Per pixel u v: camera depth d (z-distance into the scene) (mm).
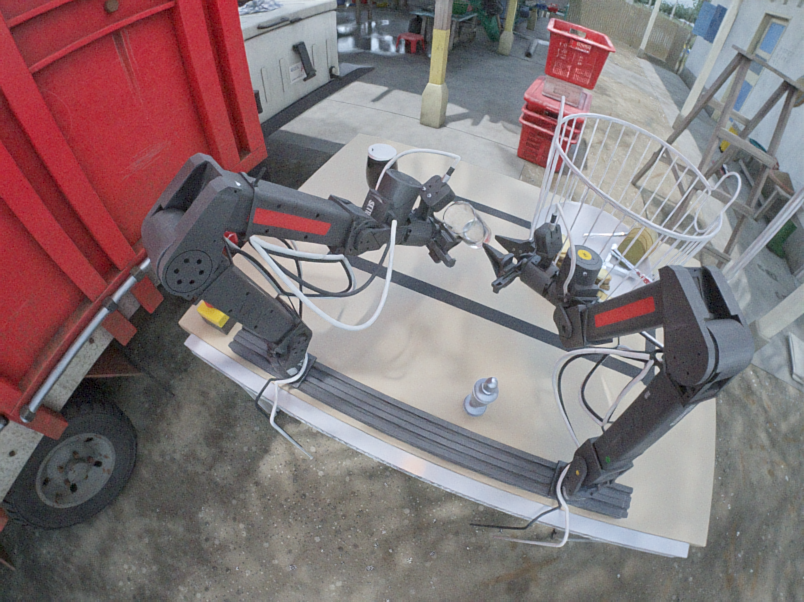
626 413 348
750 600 693
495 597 896
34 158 399
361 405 587
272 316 453
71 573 762
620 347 439
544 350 690
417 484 1153
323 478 1153
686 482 502
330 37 1247
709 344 222
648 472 525
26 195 386
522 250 627
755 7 2509
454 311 741
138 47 490
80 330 585
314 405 613
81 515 808
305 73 1236
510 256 577
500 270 587
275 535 1013
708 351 219
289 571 939
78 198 493
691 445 547
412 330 711
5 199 350
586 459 416
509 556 985
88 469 841
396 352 682
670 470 522
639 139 2859
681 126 1624
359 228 465
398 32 4478
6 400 422
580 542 993
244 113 819
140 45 491
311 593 898
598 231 889
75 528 878
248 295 394
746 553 824
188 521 999
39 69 334
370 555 995
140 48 495
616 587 864
